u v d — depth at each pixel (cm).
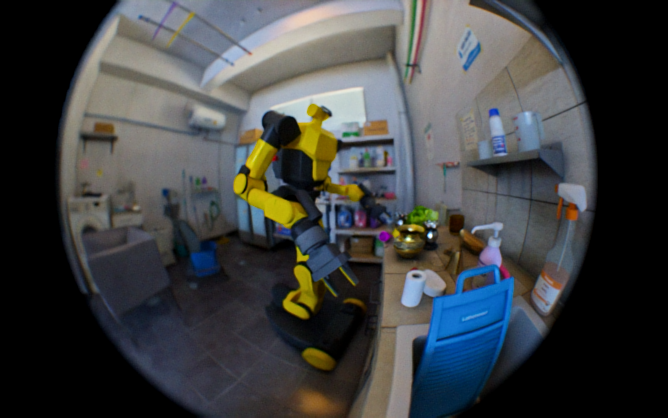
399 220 67.3
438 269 33.1
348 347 61.0
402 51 137.8
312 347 53.3
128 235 51.2
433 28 51.0
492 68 23.6
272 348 56.9
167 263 110.1
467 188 57.0
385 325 19.1
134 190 97.5
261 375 32.1
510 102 20.6
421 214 61.6
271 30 122.8
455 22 29.7
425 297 23.9
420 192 157.0
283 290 88.6
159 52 82.3
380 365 10.3
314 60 212.4
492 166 34.6
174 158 167.3
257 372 33.7
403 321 19.0
